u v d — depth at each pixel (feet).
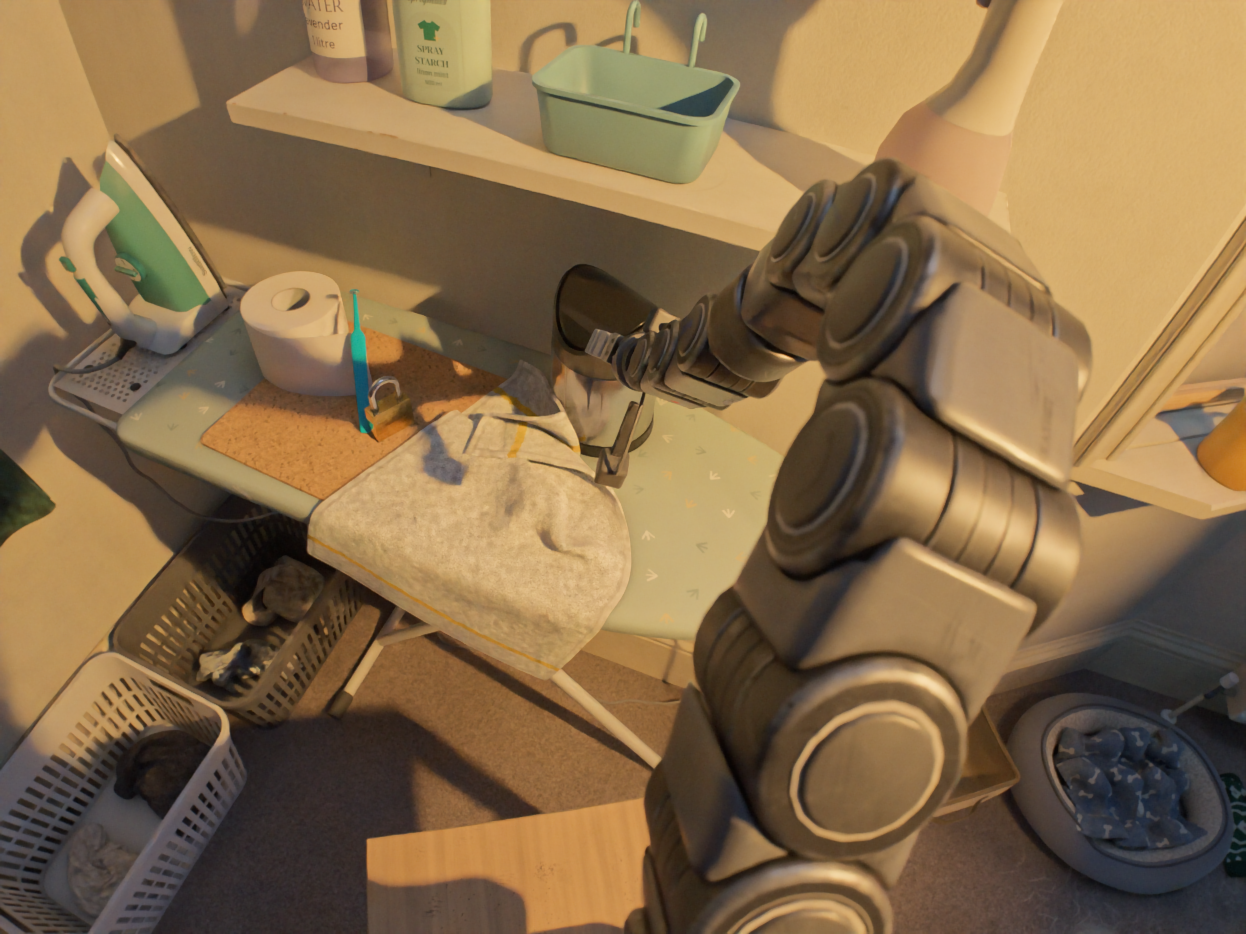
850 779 0.499
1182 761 4.525
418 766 4.578
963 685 0.523
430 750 4.654
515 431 2.690
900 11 1.806
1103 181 1.906
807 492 0.551
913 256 0.578
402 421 2.707
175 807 3.533
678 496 2.644
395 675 4.975
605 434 2.636
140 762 4.143
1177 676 5.034
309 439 2.671
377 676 4.958
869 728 0.494
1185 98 1.668
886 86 1.961
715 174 1.931
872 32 1.871
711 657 0.640
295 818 4.288
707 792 0.561
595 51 1.978
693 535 2.535
